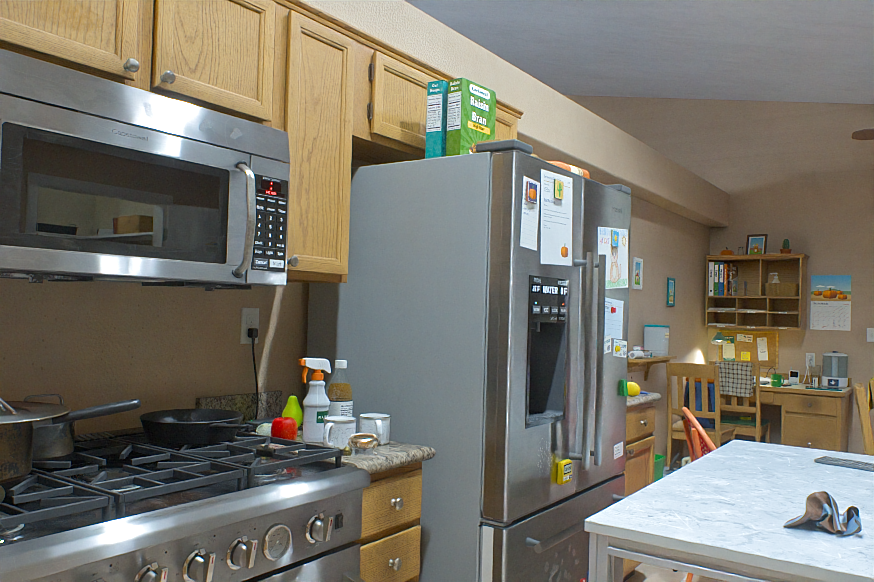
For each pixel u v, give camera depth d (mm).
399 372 2240
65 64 1525
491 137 2462
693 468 2545
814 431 5690
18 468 1392
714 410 5538
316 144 2112
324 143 2139
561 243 2272
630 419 3332
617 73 6443
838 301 6112
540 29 5565
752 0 4312
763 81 5921
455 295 2132
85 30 1547
